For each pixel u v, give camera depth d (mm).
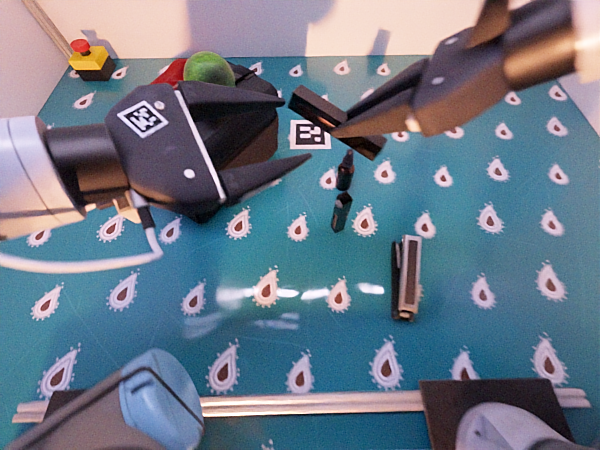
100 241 490
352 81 707
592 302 437
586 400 358
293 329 418
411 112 192
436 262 469
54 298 442
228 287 449
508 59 155
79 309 433
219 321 424
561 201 529
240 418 365
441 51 201
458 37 198
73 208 149
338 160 580
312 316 427
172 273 461
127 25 683
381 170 566
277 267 466
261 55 756
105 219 512
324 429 359
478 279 455
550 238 491
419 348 405
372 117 218
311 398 358
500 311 430
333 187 546
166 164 173
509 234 495
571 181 552
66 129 151
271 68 735
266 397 359
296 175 561
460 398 353
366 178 557
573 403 356
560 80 699
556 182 550
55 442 174
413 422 362
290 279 456
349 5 654
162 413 192
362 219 510
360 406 354
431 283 452
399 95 205
